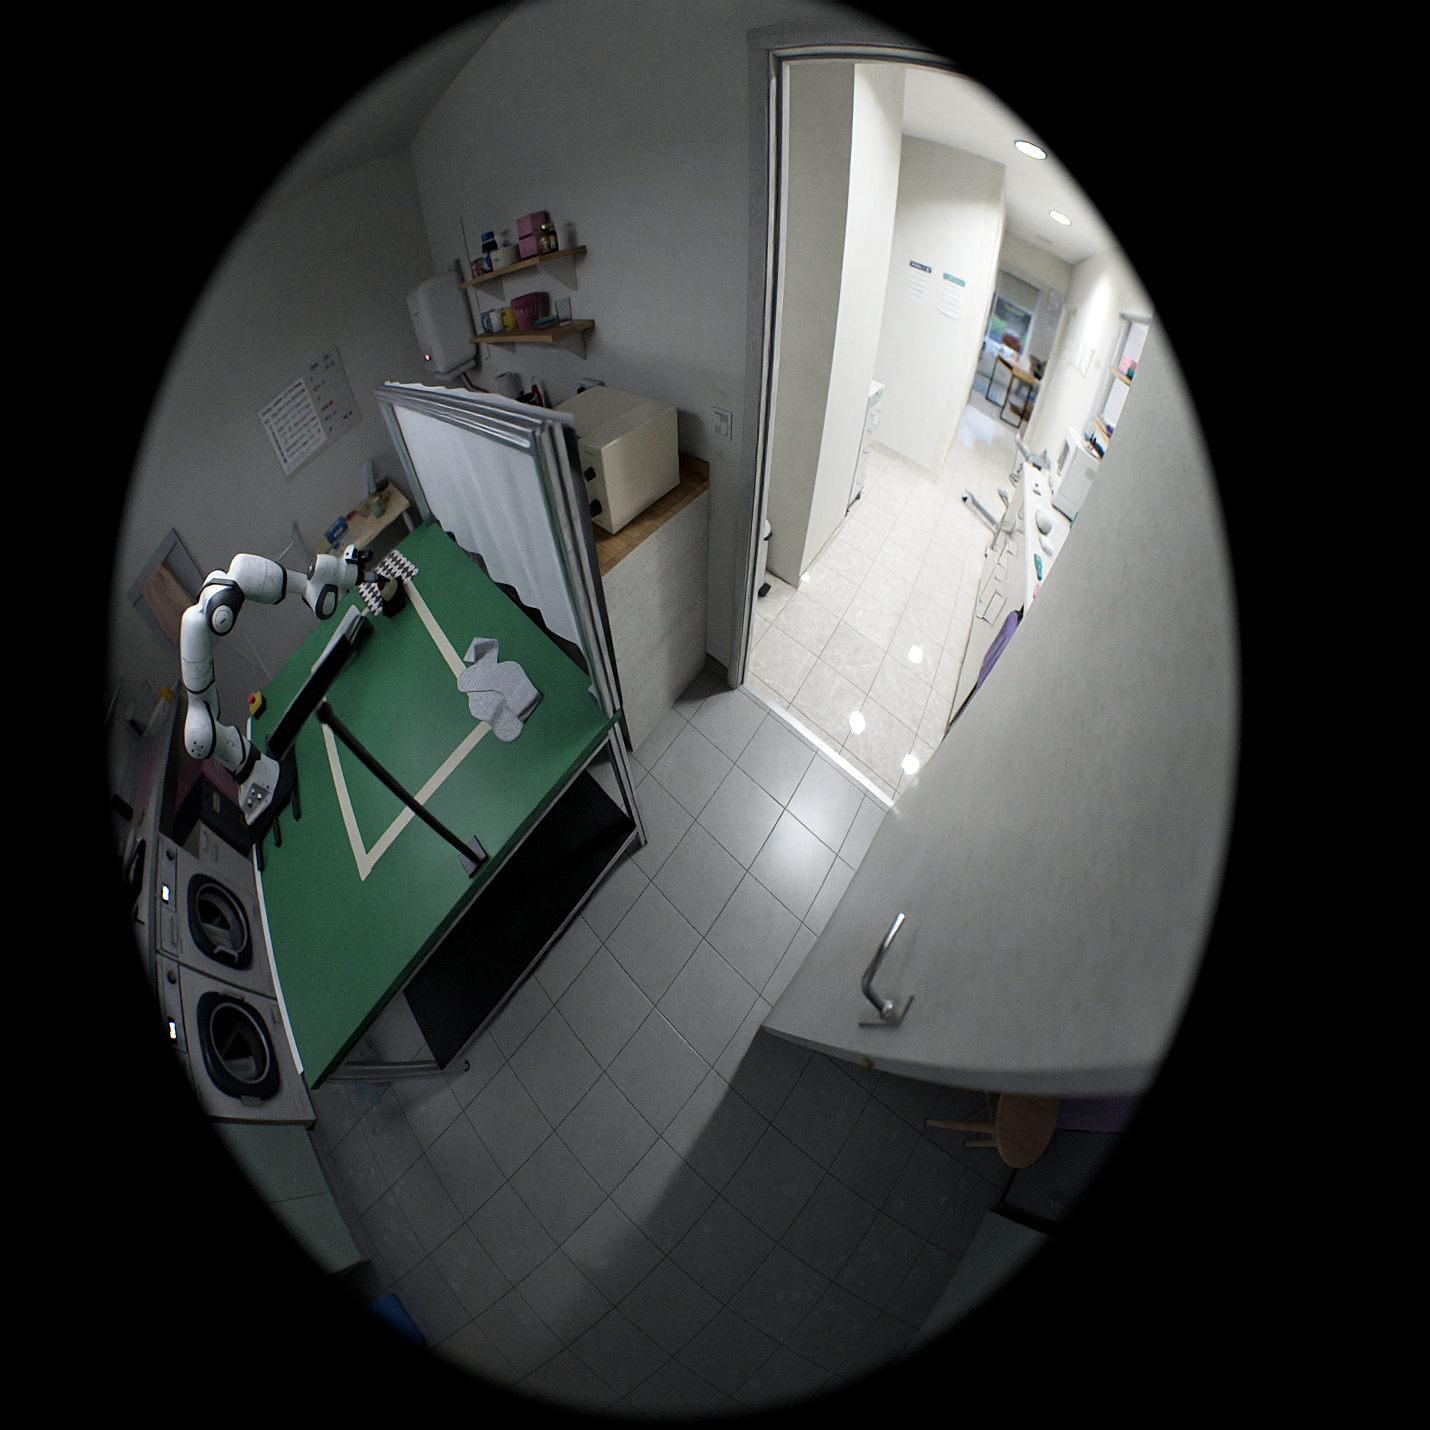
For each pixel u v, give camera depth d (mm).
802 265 1217
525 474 719
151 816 709
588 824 1447
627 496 1164
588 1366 513
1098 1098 507
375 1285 522
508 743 936
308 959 631
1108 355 1184
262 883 716
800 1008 910
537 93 656
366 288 1432
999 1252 435
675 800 1727
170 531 922
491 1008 1105
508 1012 1286
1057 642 465
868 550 2542
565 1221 868
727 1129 1053
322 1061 510
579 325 1223
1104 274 1114
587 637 758
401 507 1906
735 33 348
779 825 1634
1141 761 167
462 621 1179
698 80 480
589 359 1412
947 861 571
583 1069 1184
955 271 1852
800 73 636
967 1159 800
